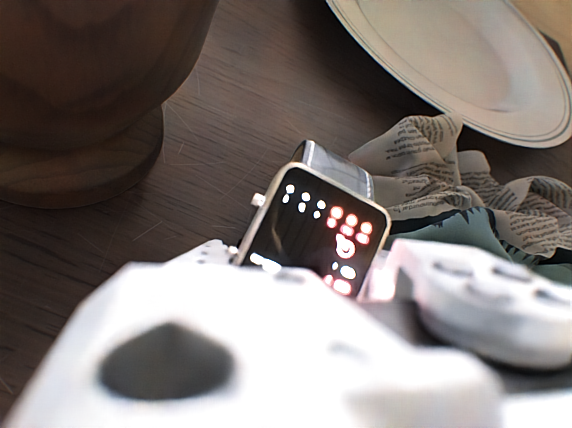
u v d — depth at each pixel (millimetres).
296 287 51
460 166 230
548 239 178
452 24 332
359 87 243
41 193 127
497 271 57
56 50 71
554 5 426
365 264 96
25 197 128
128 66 84
